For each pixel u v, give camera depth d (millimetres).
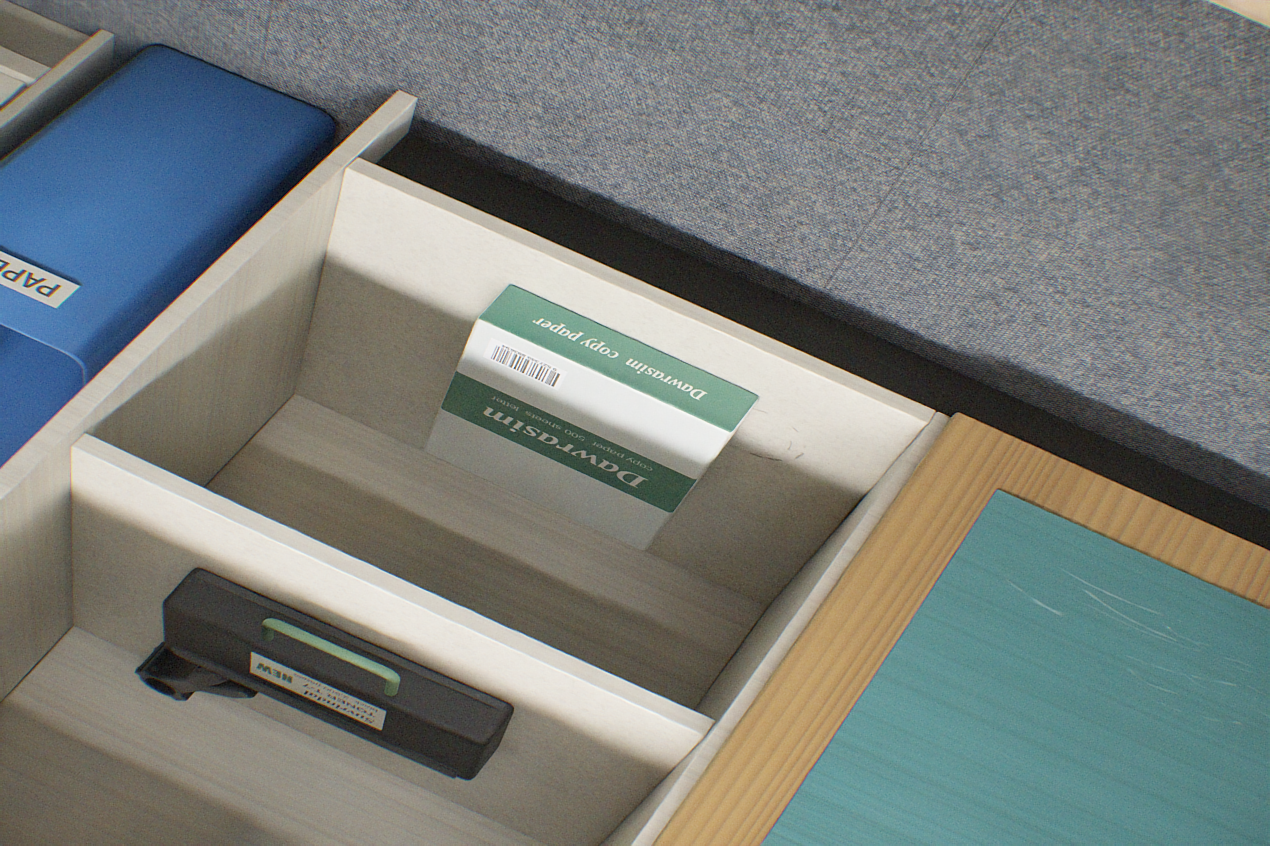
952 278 1645
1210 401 1640
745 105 1570
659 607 1998
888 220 1617
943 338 1716
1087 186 1490
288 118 1786
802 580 1766
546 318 1705
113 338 1635
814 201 1634
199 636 1607
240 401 1882
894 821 1424
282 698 1643
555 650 1499
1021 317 1650
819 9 1450
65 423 1497
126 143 1739
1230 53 1326
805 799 1421
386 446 2039
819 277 1716
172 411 1702
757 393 1707
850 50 1472
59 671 1844
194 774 1815
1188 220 1476
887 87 1489
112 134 1742
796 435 1737
